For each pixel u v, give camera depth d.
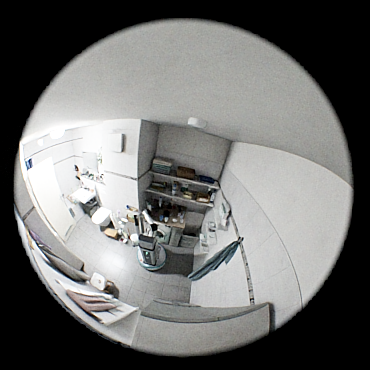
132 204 1.607
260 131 0.363
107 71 0.070
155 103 0.372
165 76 0.138
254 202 0.719
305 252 0.152
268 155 0.621
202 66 0.089
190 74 0.123
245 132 0.532
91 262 1.149
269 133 0.318
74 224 1.583
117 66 0.066
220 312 0.216
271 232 0.443
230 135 0.929
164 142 1.698
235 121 0.393
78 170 1.926
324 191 0.132
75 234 1.441
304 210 0.249
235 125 0.467
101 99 0.225
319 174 0.167
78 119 0.471
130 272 1.375
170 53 0.058
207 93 0.203
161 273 1.551
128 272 1.358
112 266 1.326
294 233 0.273
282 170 0.461
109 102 0.289
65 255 0.609
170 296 1.136
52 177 0.854
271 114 0.162
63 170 1.481
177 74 0.128
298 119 0.091
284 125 0.167
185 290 1.294
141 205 1.729
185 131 1.568
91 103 0.230
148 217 1.312
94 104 0.257
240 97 0.163
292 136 0.189
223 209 1.161
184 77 0.139
